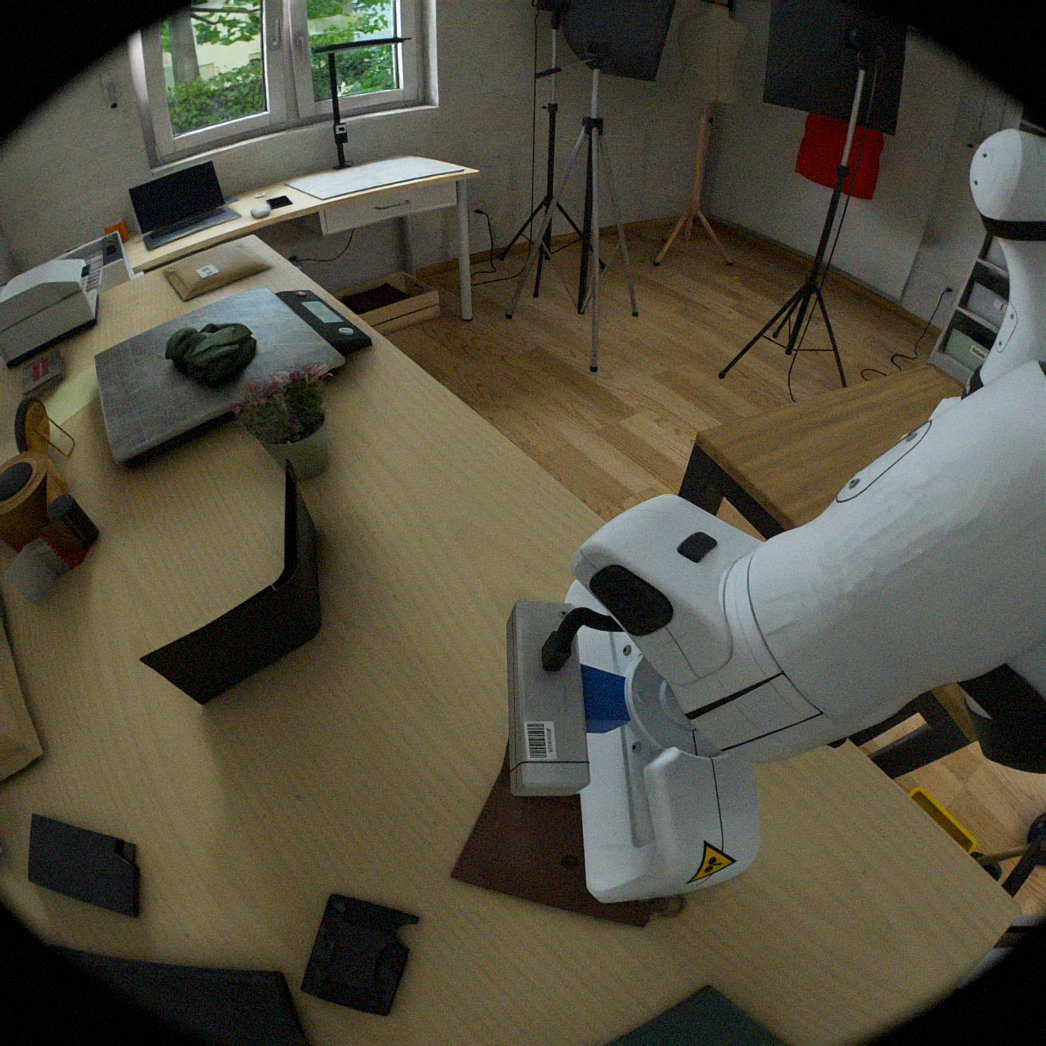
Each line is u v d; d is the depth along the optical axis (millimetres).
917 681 150
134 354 631
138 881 271
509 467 534
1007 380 127
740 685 182
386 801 335
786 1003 228
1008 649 128
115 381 591
